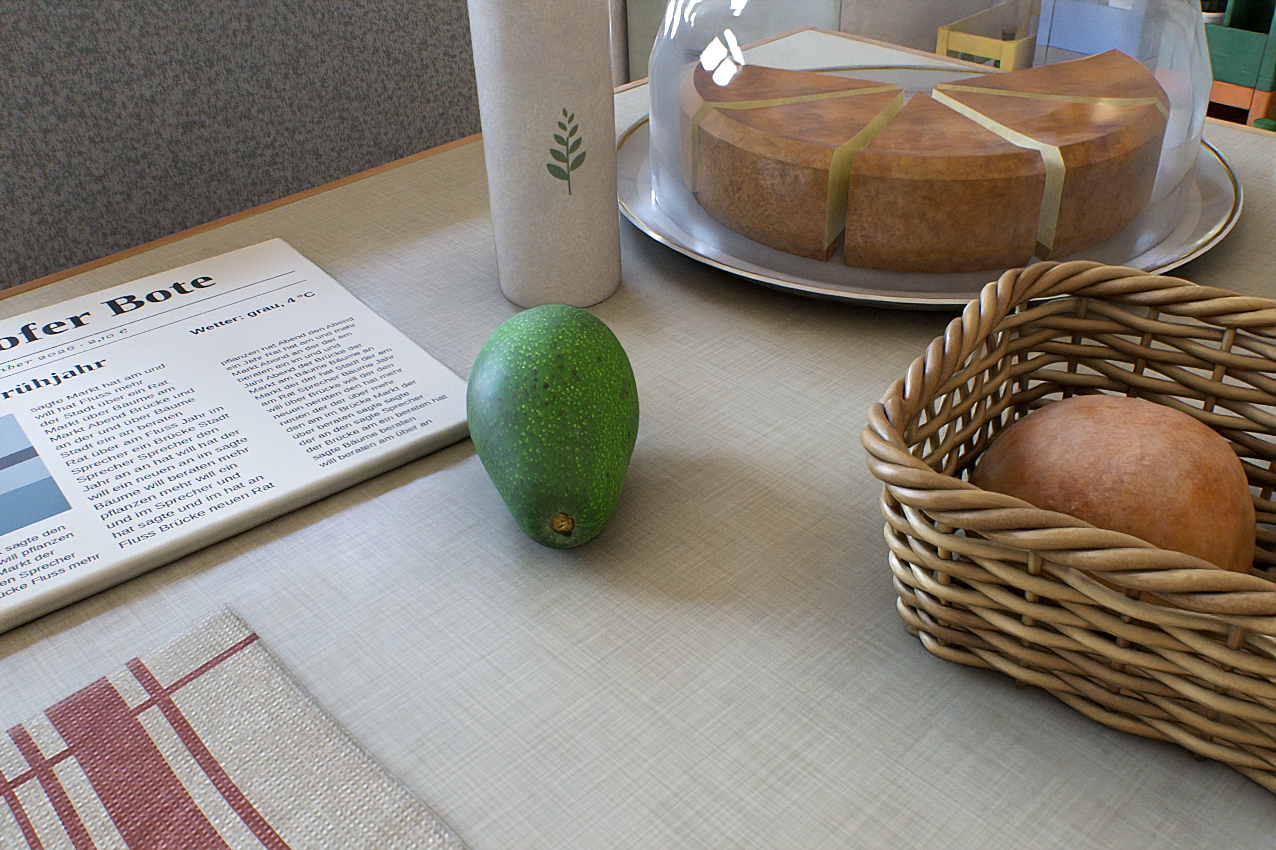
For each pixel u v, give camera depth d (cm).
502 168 49.2
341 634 35.8
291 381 46.4
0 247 64.3
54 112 64.0
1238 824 29.2
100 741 32.3
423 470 42.6
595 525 36.9
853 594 36.5
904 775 30.7
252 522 39.8
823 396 45.7
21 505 40.3
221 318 50.9
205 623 36.0
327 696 33.7
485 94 48.0
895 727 32.1
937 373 33.9
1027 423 35.0
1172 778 30.4
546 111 47.2
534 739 32.1
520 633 35.5
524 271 51.3
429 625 36.0
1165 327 38.0
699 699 33.1
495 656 34.8
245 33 69.1
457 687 33.8
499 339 38.8
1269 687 27.4
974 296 50.4
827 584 36.9
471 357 49.1
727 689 33.4
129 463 42.1
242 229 60.4
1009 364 38.9
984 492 29.0
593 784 30.8
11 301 54.6
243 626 35.9
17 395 46.2
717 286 53.6
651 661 34.4
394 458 42.3
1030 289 38.6
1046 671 32.9
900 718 32.3
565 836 29.5
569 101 47.2
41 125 63.7
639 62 271.8
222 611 36.5
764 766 31.1
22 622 36.4
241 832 29.7
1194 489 32.0
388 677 34.2
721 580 37.2
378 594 37.2
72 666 35.0
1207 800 29.8
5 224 64.1
